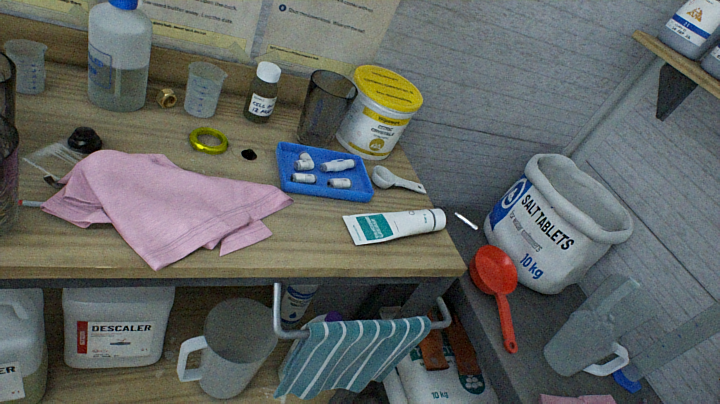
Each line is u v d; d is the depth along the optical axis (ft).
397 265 2.181
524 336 3.239
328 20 2.555
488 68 3.140
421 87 3.094
